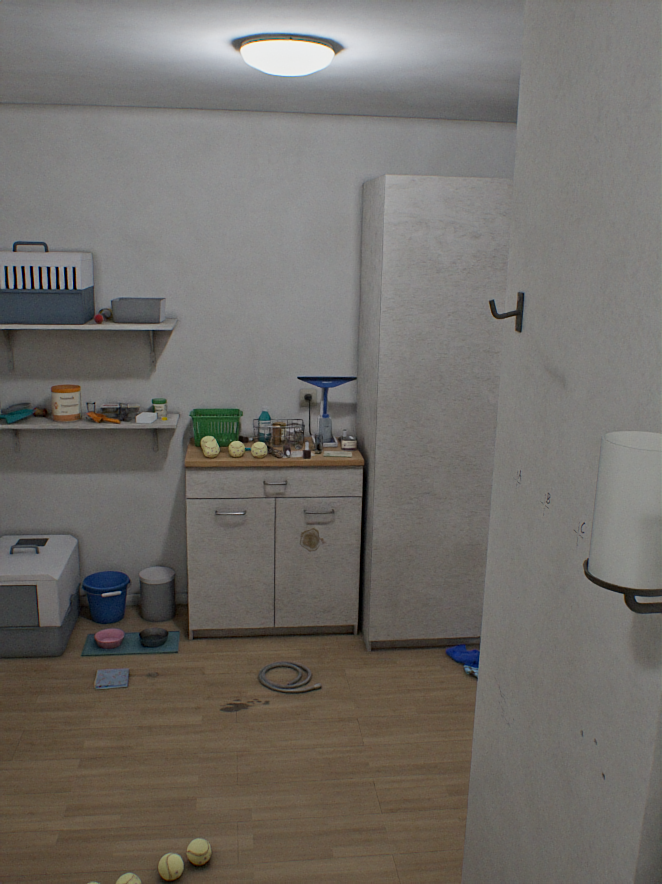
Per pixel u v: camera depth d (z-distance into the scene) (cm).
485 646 169.9
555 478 132.4
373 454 361.6
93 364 391.3
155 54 258.1
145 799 275.7
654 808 103.2
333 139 379.5
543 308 137.0
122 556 415.8
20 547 378.7
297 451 382.5
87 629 394.6
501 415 159.1
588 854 119.6
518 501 149.8
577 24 121.7
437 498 364.5
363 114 374.2
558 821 131.0
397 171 386.3
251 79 296.8
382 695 343.8
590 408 119.1
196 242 383.4
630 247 106.5
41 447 397.8
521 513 148.3
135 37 236.0
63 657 367.7
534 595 141.9
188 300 389.4
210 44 243.4
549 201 133.9
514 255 151.0
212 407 403.0
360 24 217.0
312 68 243.2
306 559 381.8
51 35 234.6
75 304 352.0
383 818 269.6
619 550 84.6
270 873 244.5
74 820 264.4
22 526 406.1
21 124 362.2
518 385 149.5
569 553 126.9
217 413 400.9
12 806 269.8
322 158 381.0
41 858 247.3
